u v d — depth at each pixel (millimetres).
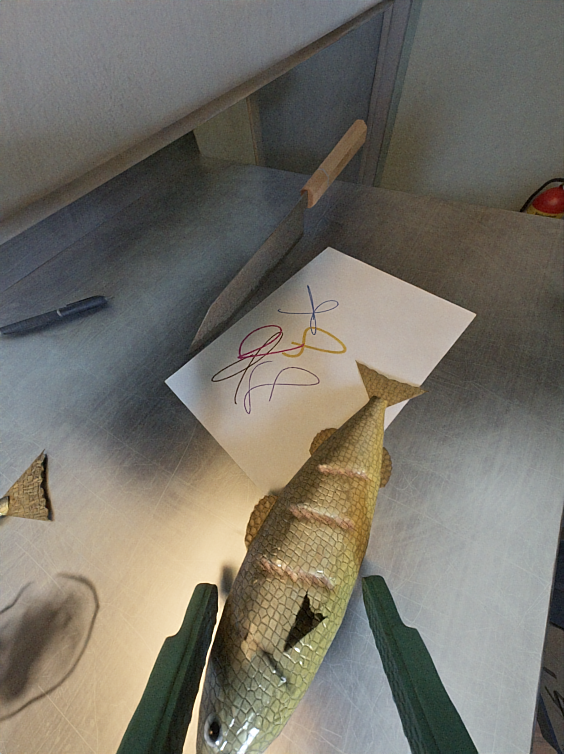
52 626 149
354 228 299
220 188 385
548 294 222
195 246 319
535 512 149
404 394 189
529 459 162
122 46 62
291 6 92
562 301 217
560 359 192
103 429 208
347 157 293
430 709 78
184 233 336
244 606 118
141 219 367
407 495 160
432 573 141
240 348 232
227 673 106
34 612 153
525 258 245
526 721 113
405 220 295
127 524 171
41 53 53
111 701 131
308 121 825
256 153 598
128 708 129
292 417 194
